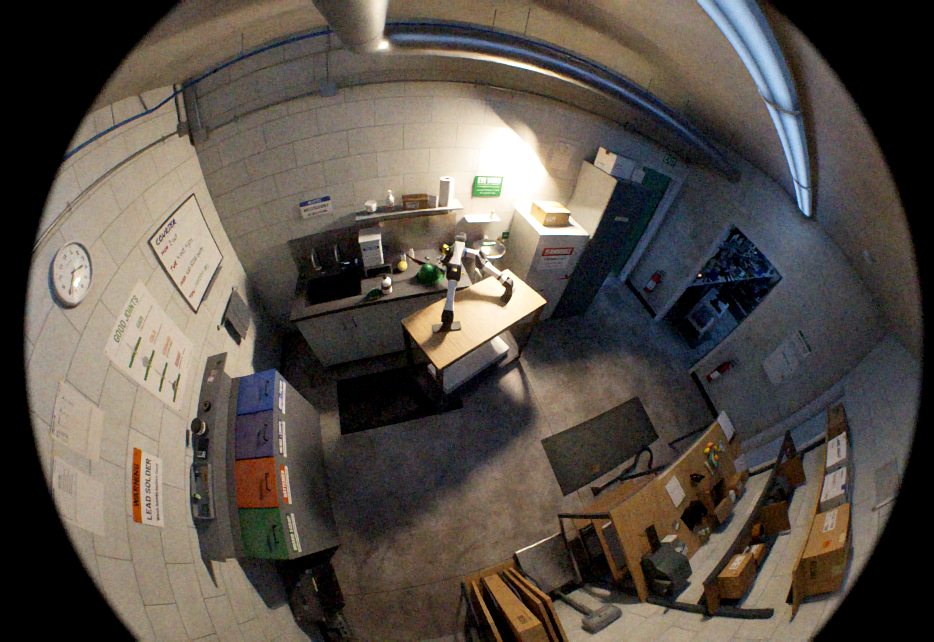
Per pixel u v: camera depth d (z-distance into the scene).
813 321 1.050
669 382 2.870
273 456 1.142
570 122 1.581
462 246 1.594
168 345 0.720
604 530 1.385
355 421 2.177
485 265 1.901
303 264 1.930
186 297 0.893
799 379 1.272
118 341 0.343
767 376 1.745
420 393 2.437
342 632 0.964
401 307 2.071
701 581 0.633
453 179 1.725
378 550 1.550
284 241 1.685
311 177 1.387
